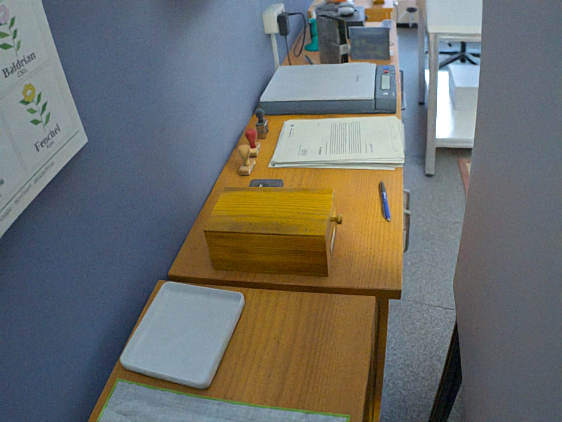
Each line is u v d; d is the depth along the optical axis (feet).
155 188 2.640
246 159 3.505
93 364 2.027
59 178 1.811
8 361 1.483
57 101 1.678
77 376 1.898
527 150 1.097
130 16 2.256
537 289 1.005
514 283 1.207
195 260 2.842
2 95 1.382
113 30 2.119
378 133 3.687
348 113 4.109
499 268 1.384
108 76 2.118
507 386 1.177
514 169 1.224
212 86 3.420
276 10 4.657
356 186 3.231
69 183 1.879
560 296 0.852
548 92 0.913
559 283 0.863
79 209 1.953
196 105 3.156
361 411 1.758
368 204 3.051
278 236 2.465
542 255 0.982
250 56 4.290
